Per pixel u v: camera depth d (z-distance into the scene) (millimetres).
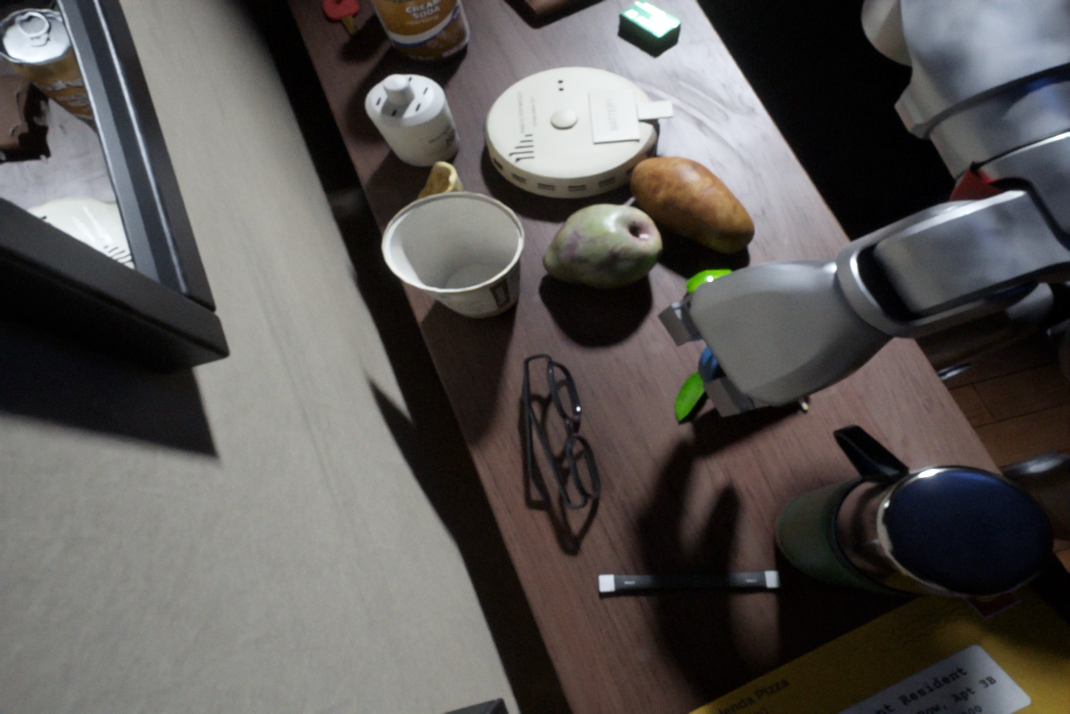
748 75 1608
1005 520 335
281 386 406
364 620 375
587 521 568
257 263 460
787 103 1579
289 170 660
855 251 359
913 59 341
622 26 705
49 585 190
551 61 704
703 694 525
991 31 327
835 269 373
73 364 239
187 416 294
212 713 230
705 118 670
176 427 282
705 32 699
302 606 317
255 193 524
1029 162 327
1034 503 336
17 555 185
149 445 260
